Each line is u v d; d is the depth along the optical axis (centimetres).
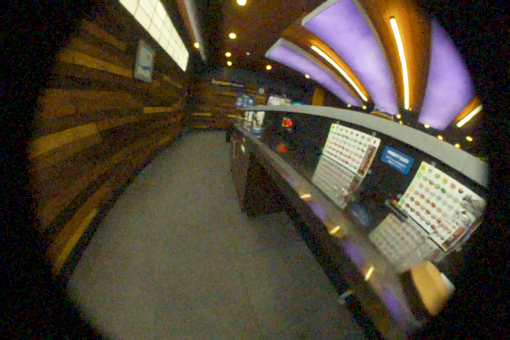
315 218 17.8
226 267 54.1
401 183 22.2
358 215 18.0
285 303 35.2
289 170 33.4
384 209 20.2
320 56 164.8
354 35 51.7
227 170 168.3
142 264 32.3
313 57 165.8
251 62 292.5
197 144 255.5
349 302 24.5
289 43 139.5
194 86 337.5
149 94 102.6
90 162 28.2
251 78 393.3
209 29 113.4
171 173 130.6
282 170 32.5
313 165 42.2
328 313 24.0
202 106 394.2
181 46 124.9
